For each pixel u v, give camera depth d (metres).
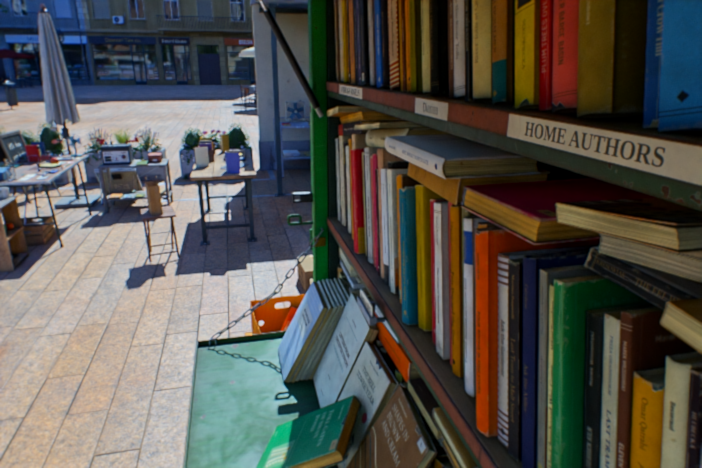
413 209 0.730
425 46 0.625
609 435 0.364
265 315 2.925
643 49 0.335
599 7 0.333
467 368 0.589
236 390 1.147
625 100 0.337
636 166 0.291
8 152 6.477
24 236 4.767
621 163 0.302
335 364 1.078
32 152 5.523
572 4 0.365
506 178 0.603
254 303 2.876
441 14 0.596
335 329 1.146
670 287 0.331
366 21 0.898
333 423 0.860
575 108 0.393
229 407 1.090
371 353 0.942
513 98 0.459
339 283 1.260
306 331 1.165
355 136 1.058
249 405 1.096
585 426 0.392
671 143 0.267
